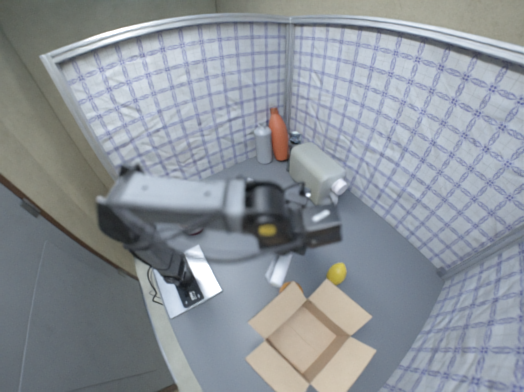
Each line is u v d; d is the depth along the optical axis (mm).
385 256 584
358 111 591
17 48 421
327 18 449
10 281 262
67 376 269
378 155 606
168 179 228
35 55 503
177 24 382
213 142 794
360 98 556
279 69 734
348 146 711
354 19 385
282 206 227
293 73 755
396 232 652
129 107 480
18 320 235
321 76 642
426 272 517
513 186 239
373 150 615
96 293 654
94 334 483
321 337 417
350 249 616
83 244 743
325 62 589
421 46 301
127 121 504
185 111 624
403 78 394
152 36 381
